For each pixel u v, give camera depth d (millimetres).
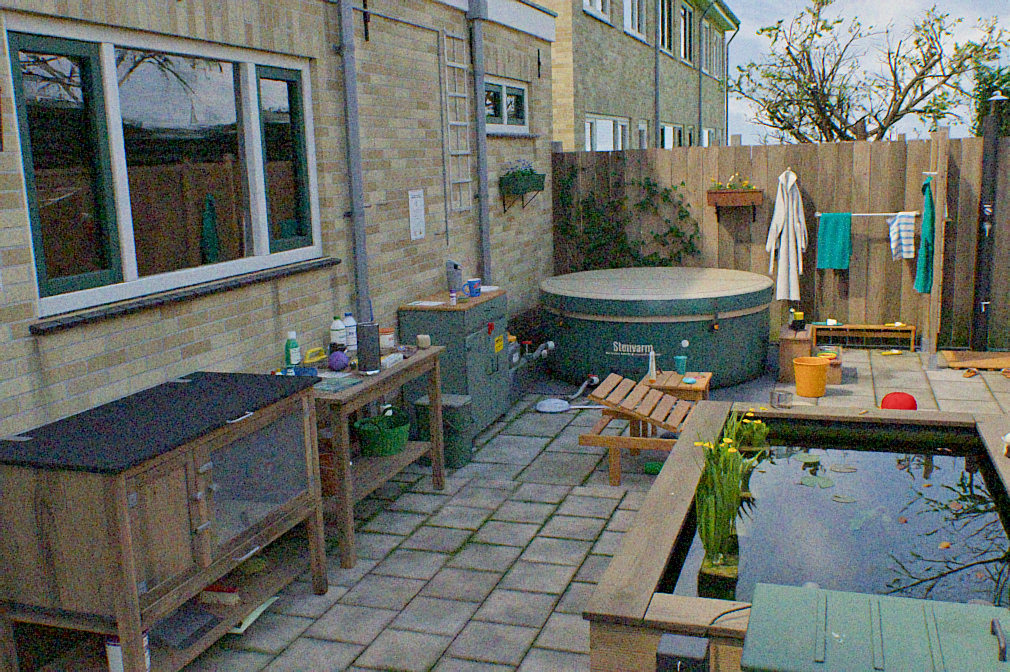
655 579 2926
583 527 4850
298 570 4112
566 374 7781
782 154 8765
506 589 4193
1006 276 8378
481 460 5972
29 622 3193
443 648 3700
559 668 3527
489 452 6128
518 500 5260
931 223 7845
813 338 8853
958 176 8350
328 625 3915
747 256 9026
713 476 3181
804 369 7149
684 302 7199
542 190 8634
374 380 4597
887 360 8334
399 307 6184
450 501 5278
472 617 3940
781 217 8756
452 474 5730
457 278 6770
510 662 3580
